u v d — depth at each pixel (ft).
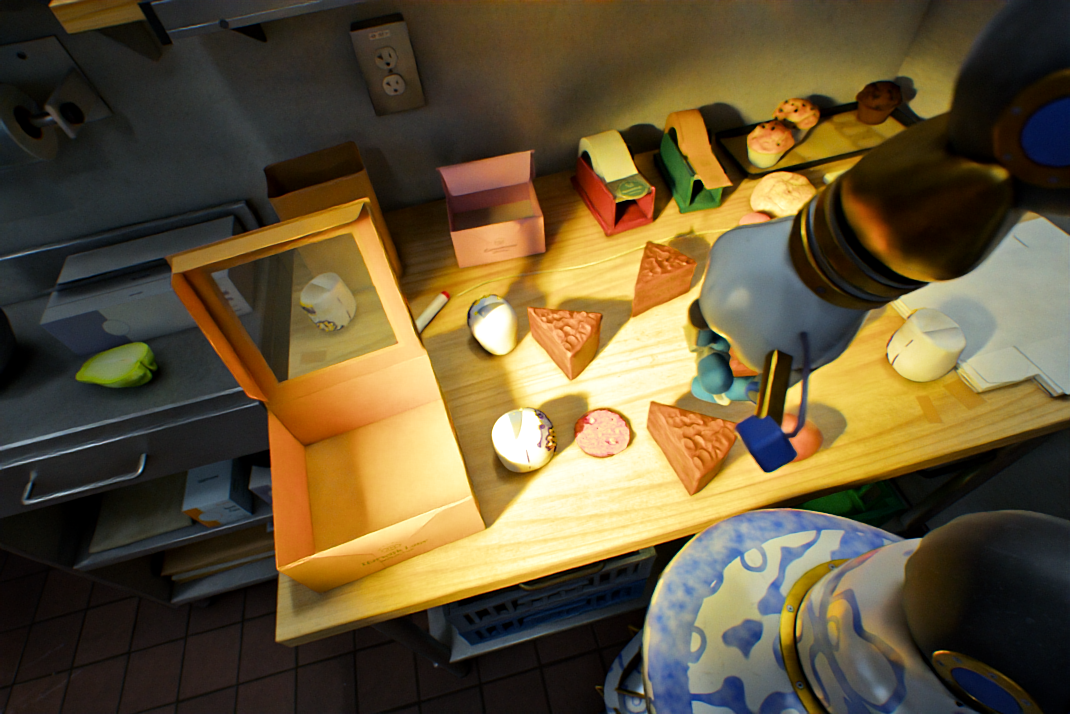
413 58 2.575
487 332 2.343
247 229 3.098
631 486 2.047
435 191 3.328
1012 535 0.877
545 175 3.428
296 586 1.945
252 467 3.591
